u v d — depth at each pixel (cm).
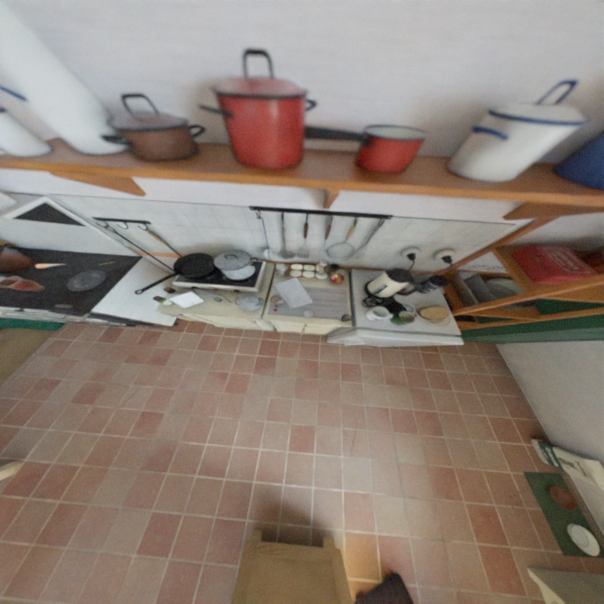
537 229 68.7
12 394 126.5
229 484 103.2
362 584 84.8
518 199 36.2
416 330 82.3
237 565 87.0
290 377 138.5
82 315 96.3
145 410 123.2
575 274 57.9
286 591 70.2
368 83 35.3
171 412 123.0
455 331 82.6
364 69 33.6
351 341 116.5
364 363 146.4
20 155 37.7
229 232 85.0
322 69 34.0
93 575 84.1
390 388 135.8
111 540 90.3
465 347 157.2
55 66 29.3
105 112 35.9
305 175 36.6
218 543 90.7
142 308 120.0
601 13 26.6
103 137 33.6
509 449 116.2
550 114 27.4
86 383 132.0
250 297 81.9
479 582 86.0
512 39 29.3
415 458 112.3
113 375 135.8
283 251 93.7
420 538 93.5
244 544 90.7
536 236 72.3
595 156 34.8
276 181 36.6
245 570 75.0
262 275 97.6
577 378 111.7
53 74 29.4
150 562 86.7
